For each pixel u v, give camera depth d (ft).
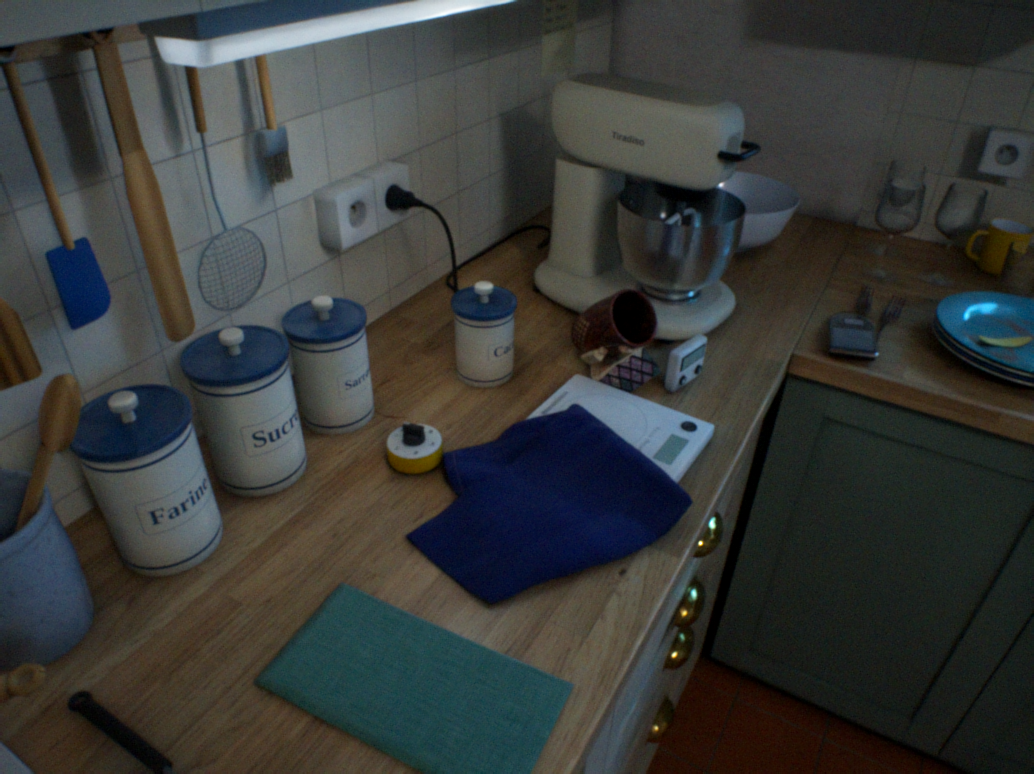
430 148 3.925
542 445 2.959
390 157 3.661
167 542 2.406
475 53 4.012
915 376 3.574
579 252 4.105
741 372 3.582
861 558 4.244
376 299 3.919
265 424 2.655
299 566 2.535
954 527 3.841
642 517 2.658
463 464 2.908
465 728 2.042
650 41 5.291
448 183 4.173
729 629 5.060
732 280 4.413
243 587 2.454
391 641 2.280
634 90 3.561
